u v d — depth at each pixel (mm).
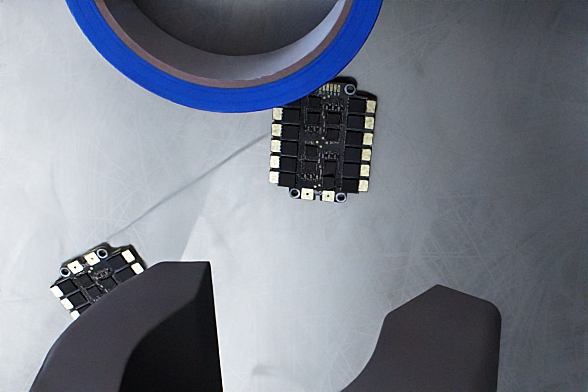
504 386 465
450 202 424
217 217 424
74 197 418
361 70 399
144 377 252
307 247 431
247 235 428
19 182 414
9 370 453
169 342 261
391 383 237
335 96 400
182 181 417
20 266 431
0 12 384
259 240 429
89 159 411
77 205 420
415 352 249
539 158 417
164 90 374
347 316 447
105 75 396
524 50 397
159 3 385
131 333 249
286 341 451
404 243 432
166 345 260
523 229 431
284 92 376
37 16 385
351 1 362
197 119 405
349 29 367
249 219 425
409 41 394
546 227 431
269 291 440
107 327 252
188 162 413
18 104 400
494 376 251
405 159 415
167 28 389
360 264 436
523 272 440
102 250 426
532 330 453
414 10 389
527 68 400
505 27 393
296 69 373
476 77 401
